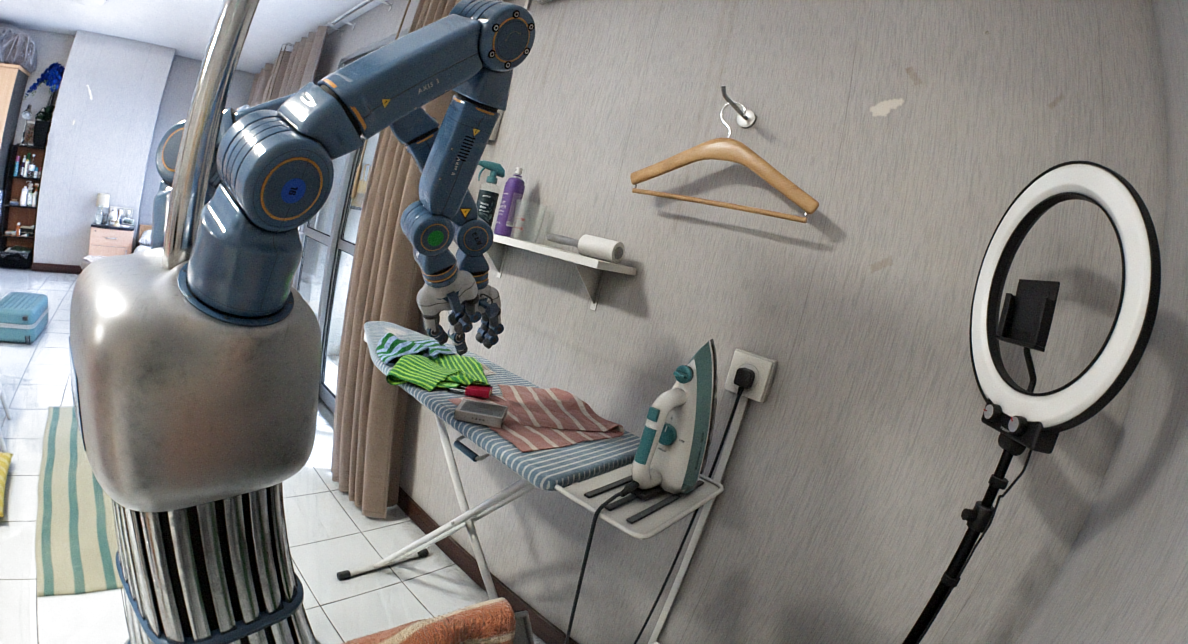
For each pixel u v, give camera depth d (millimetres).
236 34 457
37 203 2507
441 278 759
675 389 781
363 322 1592
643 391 1133
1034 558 583
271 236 457
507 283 1437
